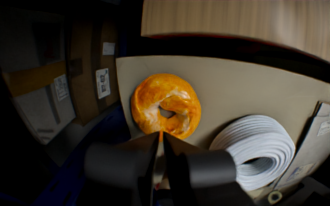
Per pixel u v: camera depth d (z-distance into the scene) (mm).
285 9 98
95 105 243
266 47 928
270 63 994
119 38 301
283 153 178
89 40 162
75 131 379
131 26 311
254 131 165
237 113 199
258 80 176
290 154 186
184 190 60
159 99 141
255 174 211
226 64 163
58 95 92
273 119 199
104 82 273
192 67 161
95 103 242
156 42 656
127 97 171
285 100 195
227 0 94
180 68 160
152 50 627
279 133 160
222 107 192
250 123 181
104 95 281
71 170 60
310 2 88
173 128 173
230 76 171
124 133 189
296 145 255
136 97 138
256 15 103
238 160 172
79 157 88
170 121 177
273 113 205
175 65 158
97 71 230
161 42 735
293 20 104
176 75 164
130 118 189
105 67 269
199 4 95
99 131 157
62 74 98
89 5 115
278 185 319
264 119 187
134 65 150
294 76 176
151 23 98
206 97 183
